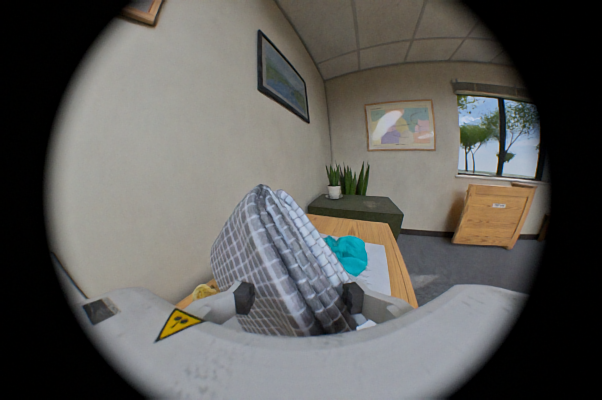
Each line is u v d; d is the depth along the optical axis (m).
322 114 1.153
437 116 0.685
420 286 0.521
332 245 0.308
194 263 0.212
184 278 0.182
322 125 1.147
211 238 0.263
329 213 0.724
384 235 0.357
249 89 0.323
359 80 1.026
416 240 1.028
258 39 0.275
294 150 0.642
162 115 0.135
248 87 0.317
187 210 0.210
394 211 0.532
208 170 0.254
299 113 0.638
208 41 0.148
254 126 0.375
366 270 0.234
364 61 0.806
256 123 0.381
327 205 0.768
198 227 0.233
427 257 0.741
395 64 0.718
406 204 1.139
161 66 0.094
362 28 0.427
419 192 1.019
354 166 1.409
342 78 1.119
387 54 0.626
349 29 0.464
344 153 1.434
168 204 0.172
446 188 0.809
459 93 0.429
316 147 0.977
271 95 0.412
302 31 0.524
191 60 0.140
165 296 0.132
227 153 0.298
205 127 0.228
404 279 0.176
